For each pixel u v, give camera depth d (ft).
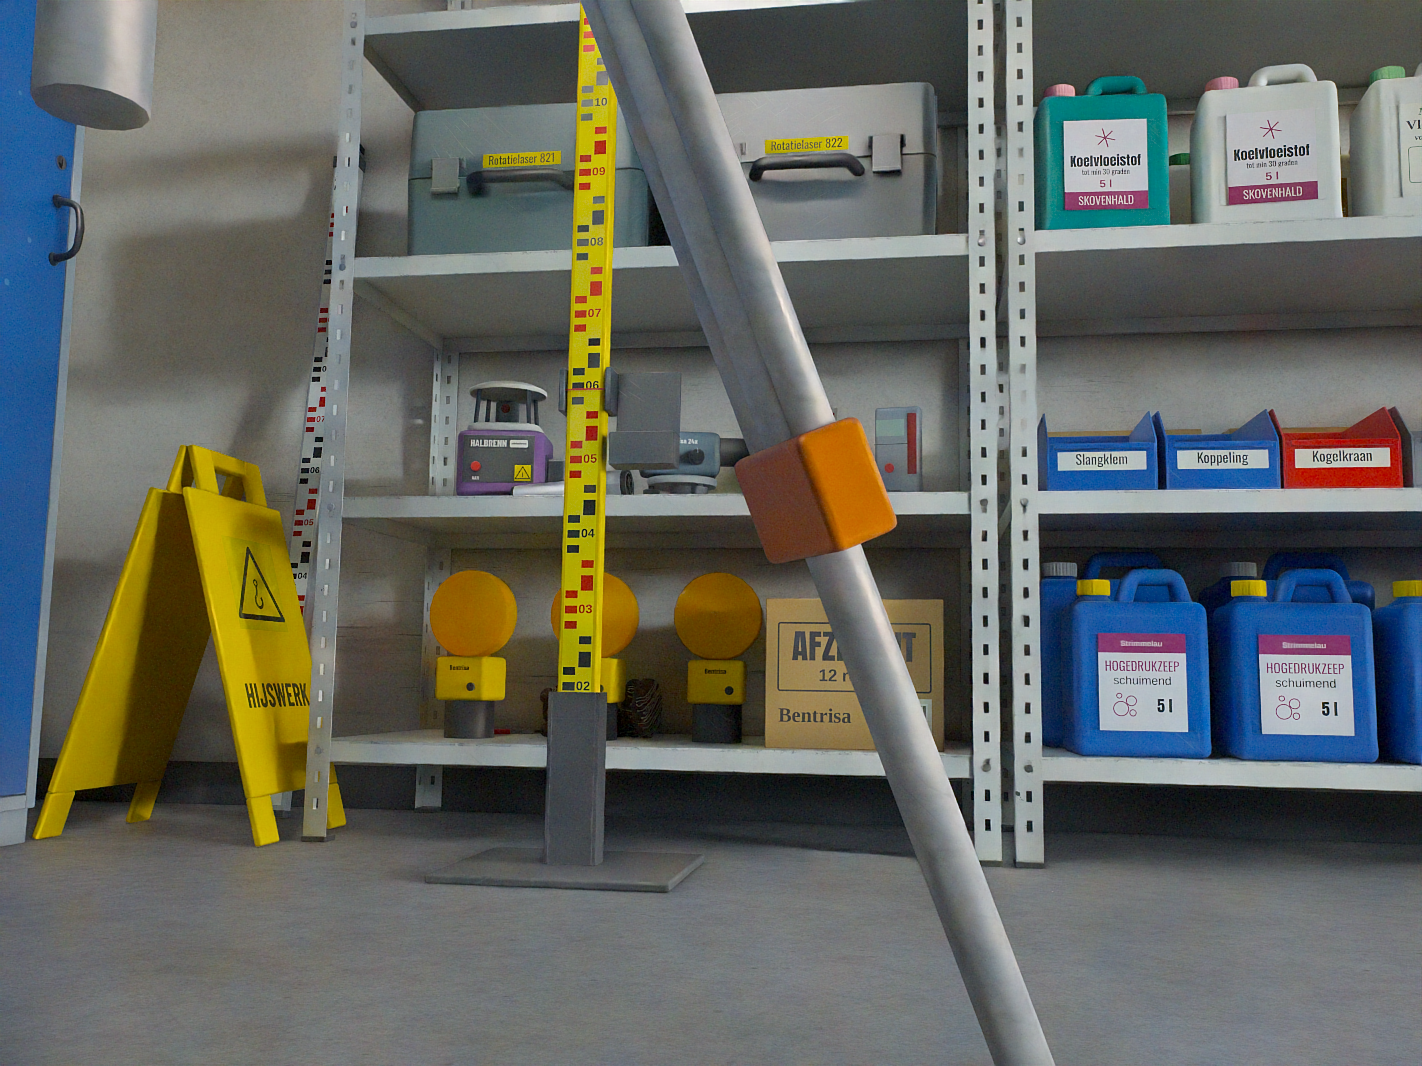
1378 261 6.406
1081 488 5.920
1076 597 6.661
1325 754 5.703
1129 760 5.709
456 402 8.042
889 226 6.419
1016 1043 1.569
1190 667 5.840
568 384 5.627
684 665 7.629
